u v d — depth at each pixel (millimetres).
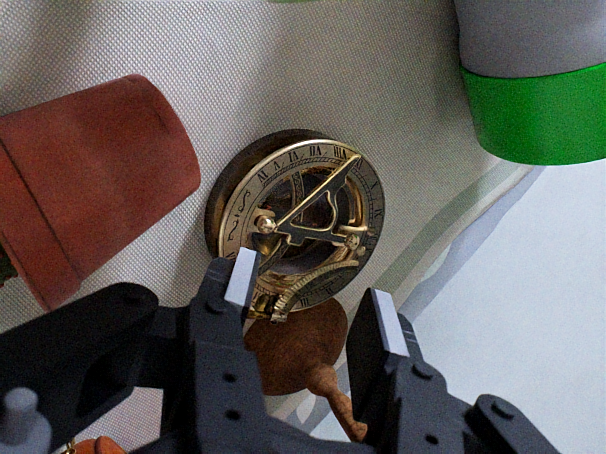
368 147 247
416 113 255
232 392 89
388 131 250
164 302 223
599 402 344
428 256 282
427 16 243
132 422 232
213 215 210
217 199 210
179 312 126
